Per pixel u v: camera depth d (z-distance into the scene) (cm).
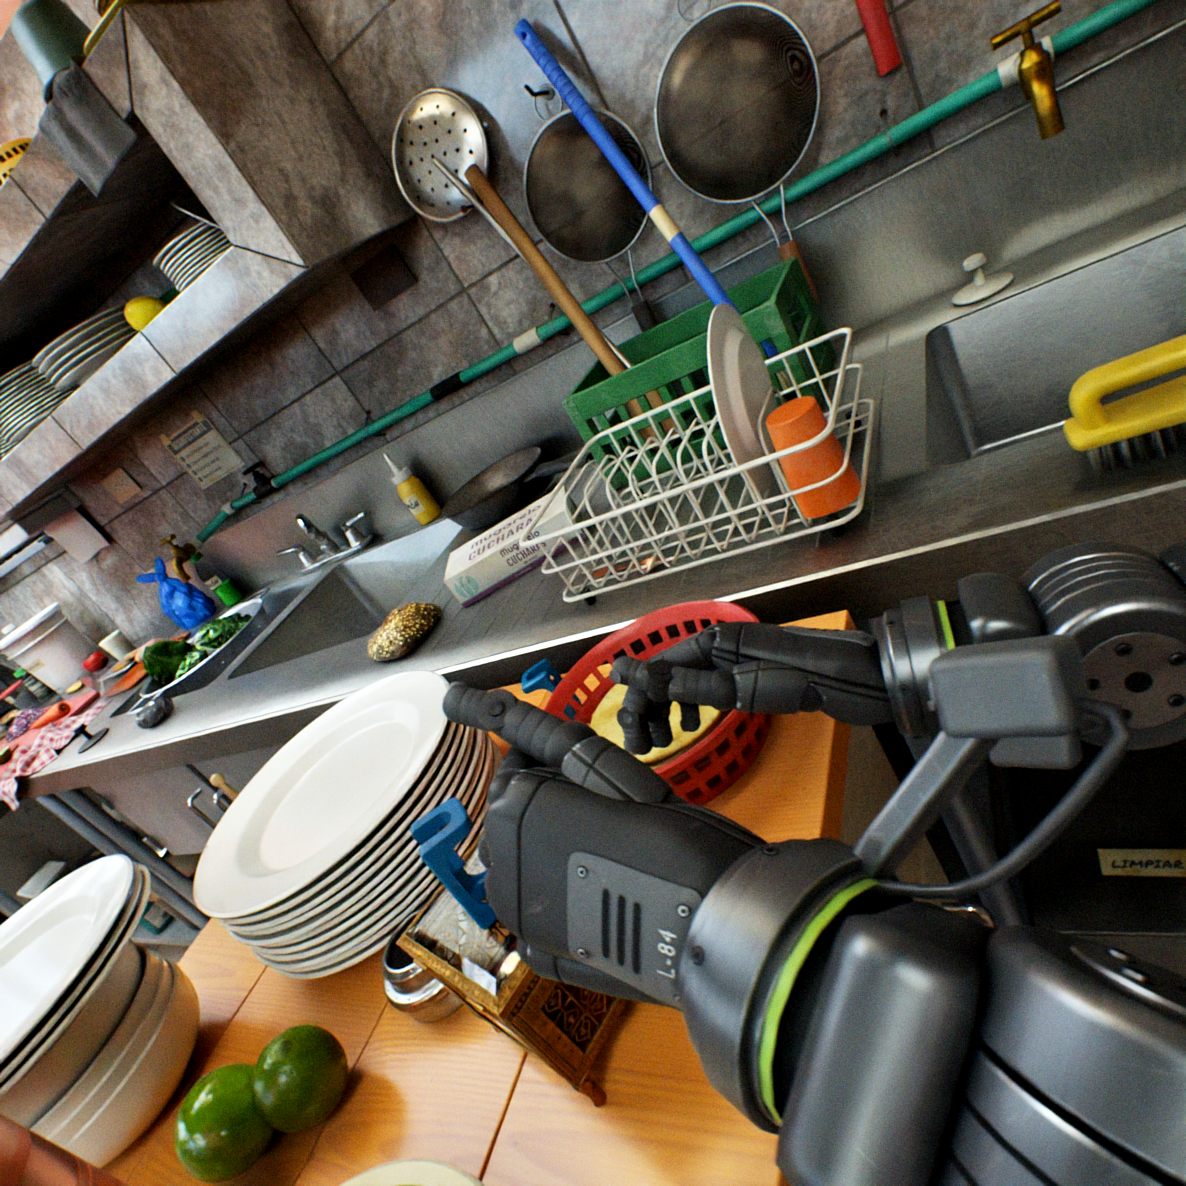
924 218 97.0
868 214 98.7
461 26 101.9
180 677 166.3
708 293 97.4
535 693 74.6
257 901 51.5
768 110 89.3
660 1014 40.2
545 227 107.3
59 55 102.8
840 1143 13.4
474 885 37.1
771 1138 32.8
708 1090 35.8
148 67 88.9
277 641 152.6
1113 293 86.0
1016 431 99.0
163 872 188.7
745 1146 33.1
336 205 105.8
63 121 95.5
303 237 99.4
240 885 55.1
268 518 177.3
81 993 47.9
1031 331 91.2
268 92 100.1
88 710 180.2
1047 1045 11.6
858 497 67.0
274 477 166.3
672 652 35.8
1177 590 27.5
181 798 146.3
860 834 52.9
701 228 108.1
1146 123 84.4
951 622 31.7
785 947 15.7
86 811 178.2
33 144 100.8
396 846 52.3
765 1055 15.3
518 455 139.6
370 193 112.1
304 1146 45.9
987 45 85.9
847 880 16.7
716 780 51.4
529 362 130.8
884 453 75.3
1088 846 91.3
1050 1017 11.7
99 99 93.1
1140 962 14.2
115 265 146.9
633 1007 41.4
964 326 93.2
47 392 144.8
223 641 168.5
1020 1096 11.8
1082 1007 11.4
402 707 65.8
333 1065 45.2
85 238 124.1
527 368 128.9
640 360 113.1
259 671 133.5
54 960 53.3
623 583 78.3
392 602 172.0
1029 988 12.2
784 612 67.4
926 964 13.4
